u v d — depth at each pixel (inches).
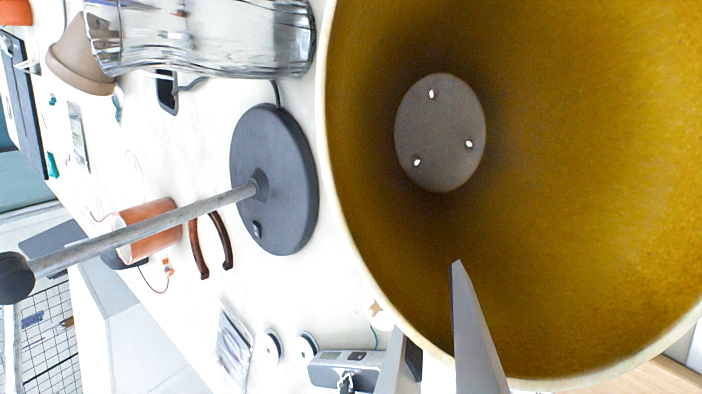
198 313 27.46
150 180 28.16
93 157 35.15
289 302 20.07
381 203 7.08
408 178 10.05
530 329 5.17
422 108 10.01
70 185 41.76
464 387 3.19
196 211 14.74
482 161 9.94
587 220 6.28
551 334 4.98
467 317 3.95
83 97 33.67
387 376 4.13
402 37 7.69
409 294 5.00
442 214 9.07
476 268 6.94
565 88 7.25
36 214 99.36
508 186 8.64
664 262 4.75
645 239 5.17
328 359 17.35
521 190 8.20
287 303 20.21
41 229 101.42
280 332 21.18
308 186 16.34
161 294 31.24
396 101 9.66
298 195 16.65
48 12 32.38
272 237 18.44
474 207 9.04
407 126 10.04
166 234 25.23
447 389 14.63
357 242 4.31
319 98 4.07
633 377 9.82
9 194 101.10
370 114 7.67
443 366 11.42
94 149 34.55
